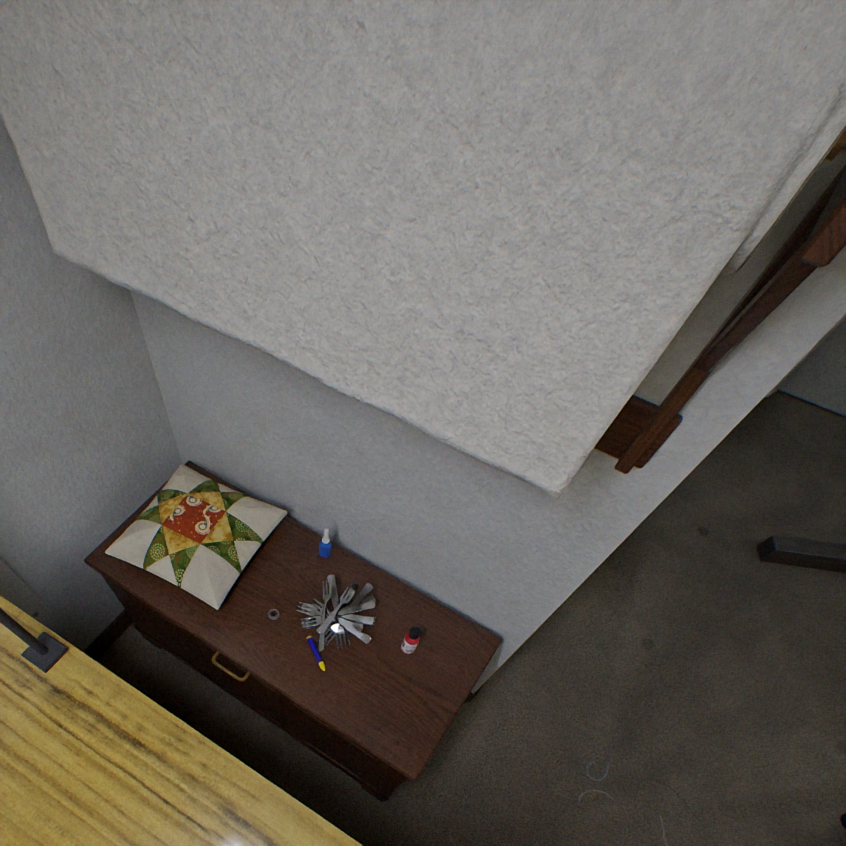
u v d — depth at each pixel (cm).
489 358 51.0
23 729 84.1
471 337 50.4
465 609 129.3
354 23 37.6
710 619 183.5
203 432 136.4
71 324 103.1
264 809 79.3
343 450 109.7
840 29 27.3
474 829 154.5
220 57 44.2
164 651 177.3
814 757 163.8
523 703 170.5
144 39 46.6
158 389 132.2
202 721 167.4
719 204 33.9
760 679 174.4
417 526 115.0
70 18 49.1
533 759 163.0
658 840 153.5
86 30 49.1
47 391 106.8
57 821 78.4
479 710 169.4
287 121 45.1
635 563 192.8
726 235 35.0
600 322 43.1
